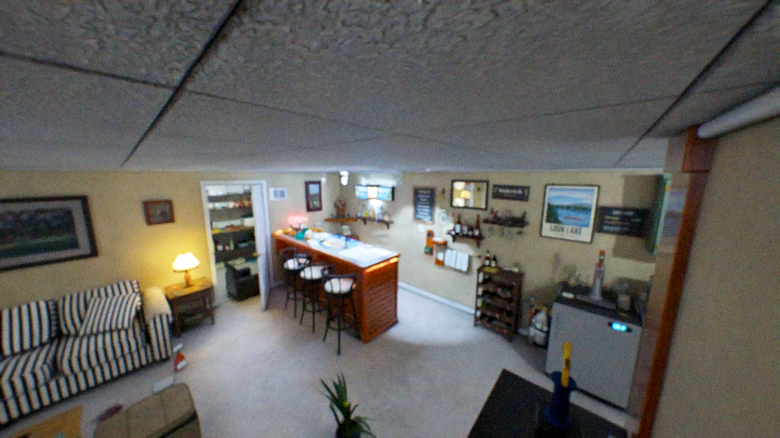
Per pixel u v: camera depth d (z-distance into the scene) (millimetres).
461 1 104
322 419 2116
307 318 3605
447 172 3708
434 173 3861
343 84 198
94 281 2928
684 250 382
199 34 130
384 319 3314
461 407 2227
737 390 223
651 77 184
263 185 4248
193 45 141
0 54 151
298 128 389
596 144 586
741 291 238
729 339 246
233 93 221
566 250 2817
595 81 192
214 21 118
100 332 2547
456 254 3692
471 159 1149
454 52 147
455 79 188
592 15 113
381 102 247
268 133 436
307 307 3905
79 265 2829
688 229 377
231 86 203
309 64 163
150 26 123
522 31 125
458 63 161
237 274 4086
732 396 228
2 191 2415
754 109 217
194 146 633
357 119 322
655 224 2117
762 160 235
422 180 4028
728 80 190
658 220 2095
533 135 449
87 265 2874
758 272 218
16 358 2195
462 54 149
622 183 2438
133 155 930
